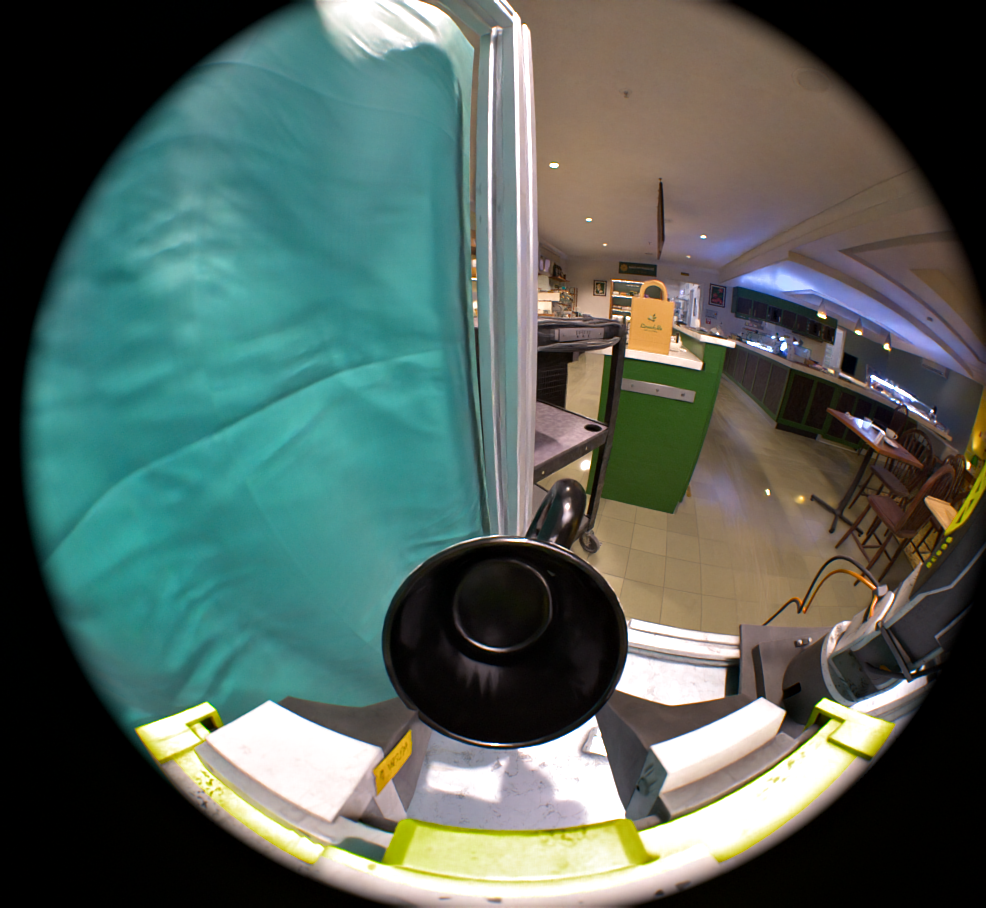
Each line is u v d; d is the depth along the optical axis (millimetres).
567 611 130
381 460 147
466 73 80
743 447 2133
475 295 3030
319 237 79
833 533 965
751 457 1959
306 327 88
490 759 129
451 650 116
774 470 1738
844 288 1317
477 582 154
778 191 843
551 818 66
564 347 621
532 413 199
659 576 1071
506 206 121
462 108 100
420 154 91
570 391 3557
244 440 65
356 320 112
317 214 73
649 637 217
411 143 84
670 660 206
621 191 1875
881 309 1011
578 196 2164
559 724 58
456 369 172
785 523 1189
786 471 1702
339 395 114
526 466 217
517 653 133
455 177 124
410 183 97
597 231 3411
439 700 68
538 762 125
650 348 1176
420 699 61
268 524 75
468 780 106
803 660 97
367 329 118
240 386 62
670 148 955
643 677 196
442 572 106
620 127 875
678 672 190
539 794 92
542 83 568
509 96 78
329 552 105
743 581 929
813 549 932
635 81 431
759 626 182
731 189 1171
